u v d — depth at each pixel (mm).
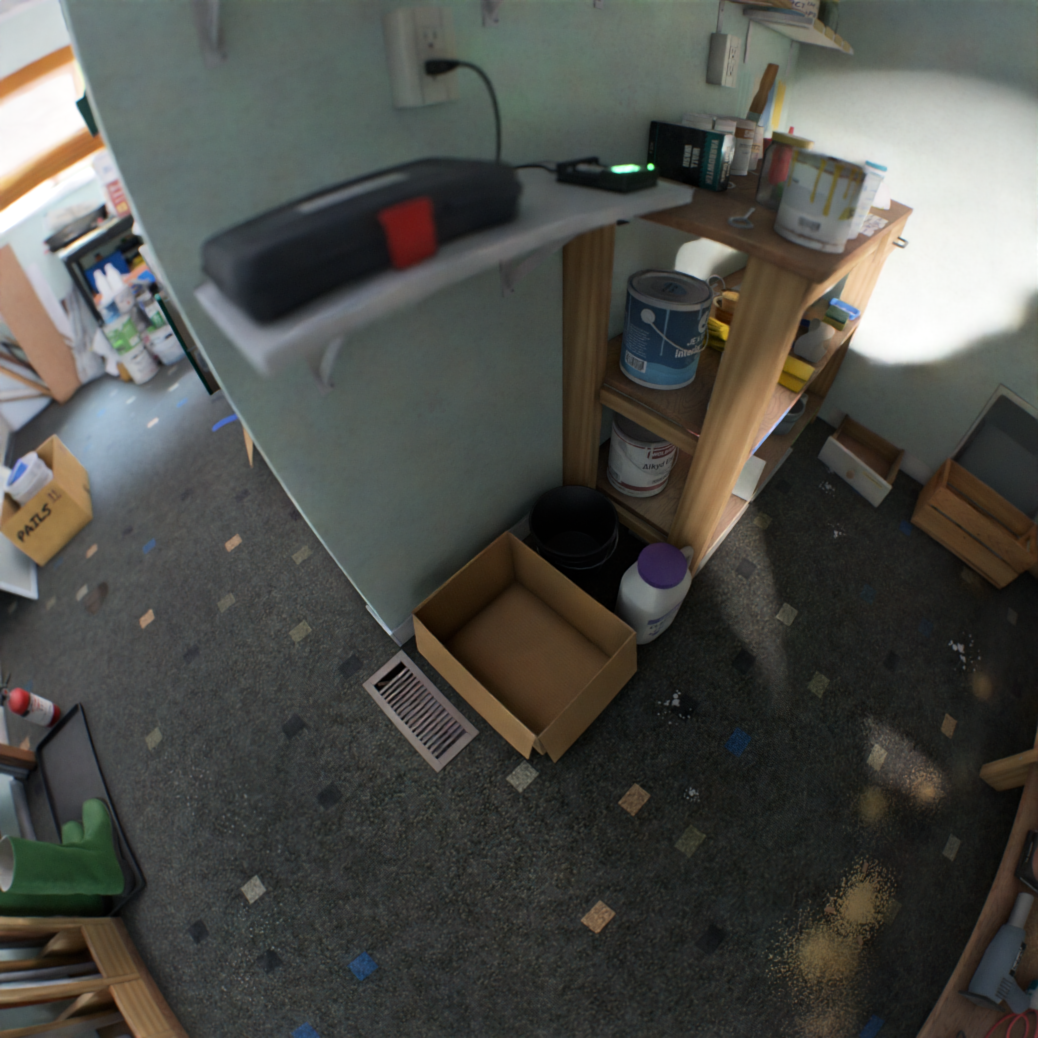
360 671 1029
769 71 686
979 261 836
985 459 1159
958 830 753
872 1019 528
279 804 830
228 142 276
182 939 600
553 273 748
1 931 301
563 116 531
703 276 1166
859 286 1113
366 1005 592
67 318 1743
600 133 599
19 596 1080
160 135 223
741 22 582
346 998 596
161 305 580
